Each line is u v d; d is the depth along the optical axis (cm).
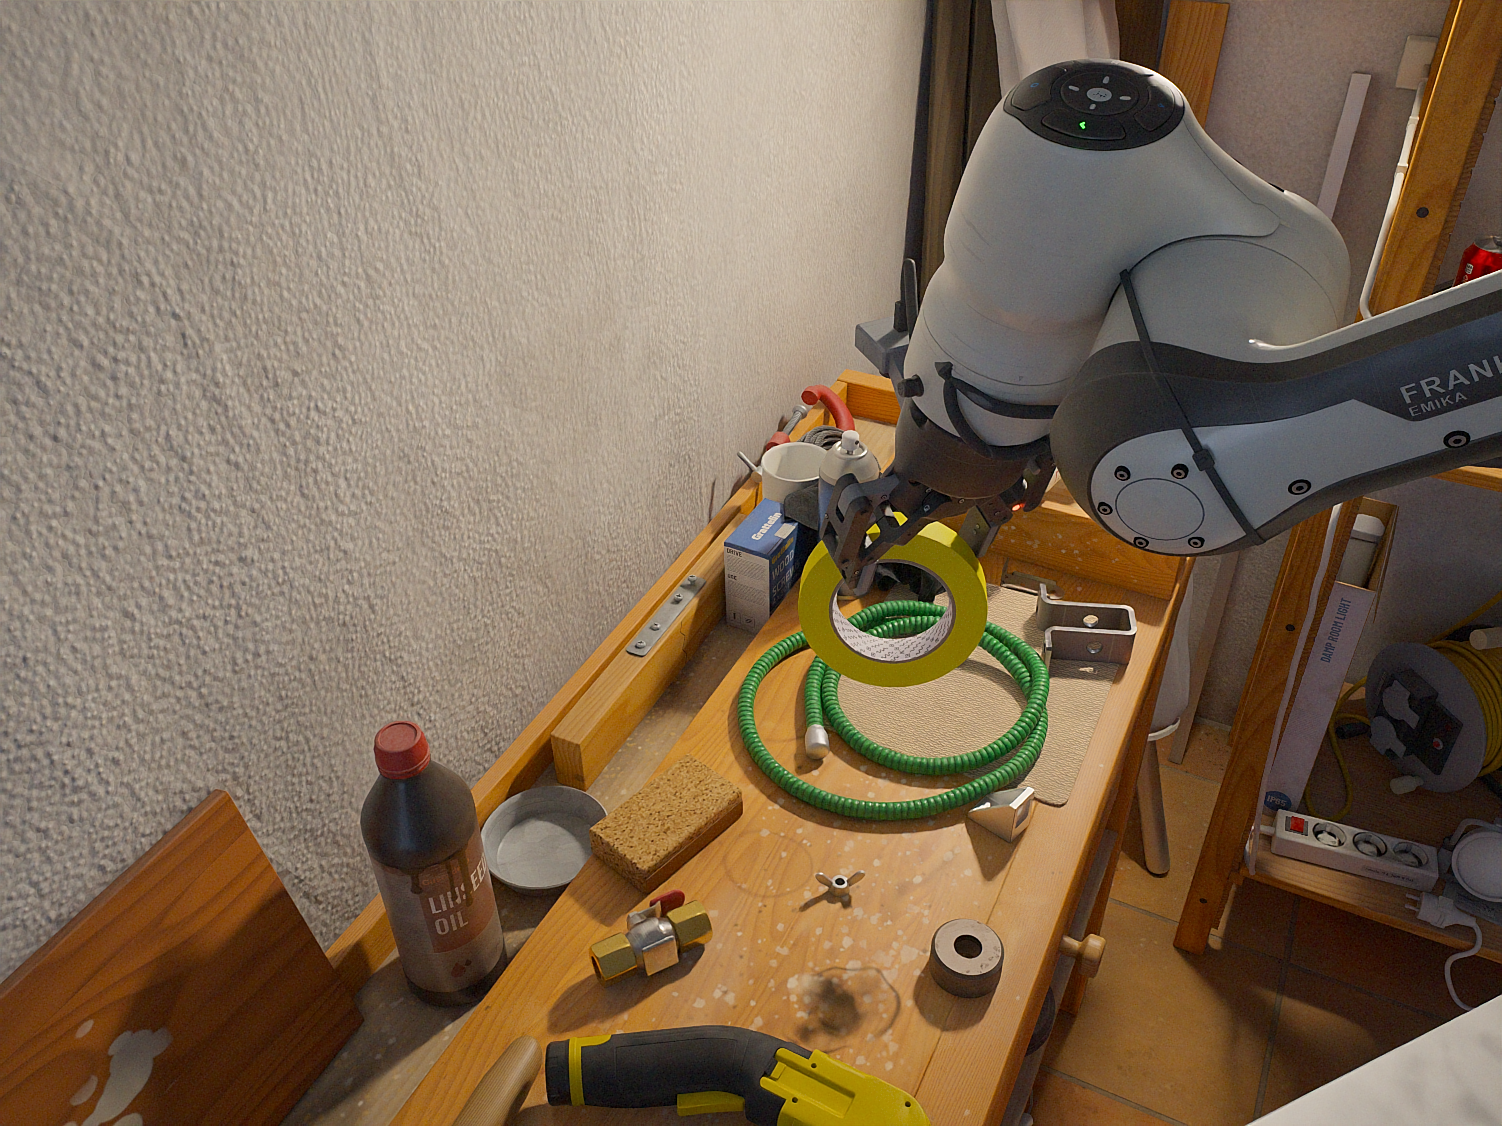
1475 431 43.5
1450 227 120.1
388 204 81.6
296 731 87.1
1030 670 110.8
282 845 89.1
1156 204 51.7
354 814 95.4
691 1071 78.2
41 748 67.8
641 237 111.1
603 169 103.5
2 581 63.3
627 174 106.7
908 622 115.0
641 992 87.9
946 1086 81.8
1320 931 191.7
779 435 142.0
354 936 92.3
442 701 102.3
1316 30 161.1
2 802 66.5
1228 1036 178.1
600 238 105.7
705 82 114.7
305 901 93.0
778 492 129.1
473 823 84.8
